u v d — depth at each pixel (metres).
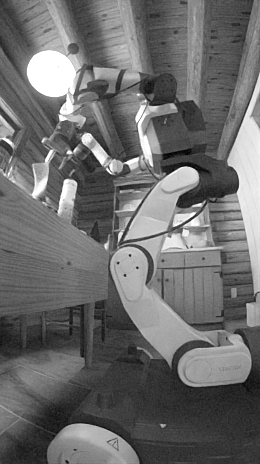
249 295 1.794
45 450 0.220
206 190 0.542
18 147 1.389
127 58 1.291
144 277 0.446
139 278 0.439
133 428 0.228
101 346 1.130
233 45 0.987
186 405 0.297
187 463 0.157
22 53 1.006
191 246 2.007
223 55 1.113
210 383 0.309
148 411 0.288
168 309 0.441
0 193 0.310
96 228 2.450
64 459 0.167
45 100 1.555
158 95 0.501
